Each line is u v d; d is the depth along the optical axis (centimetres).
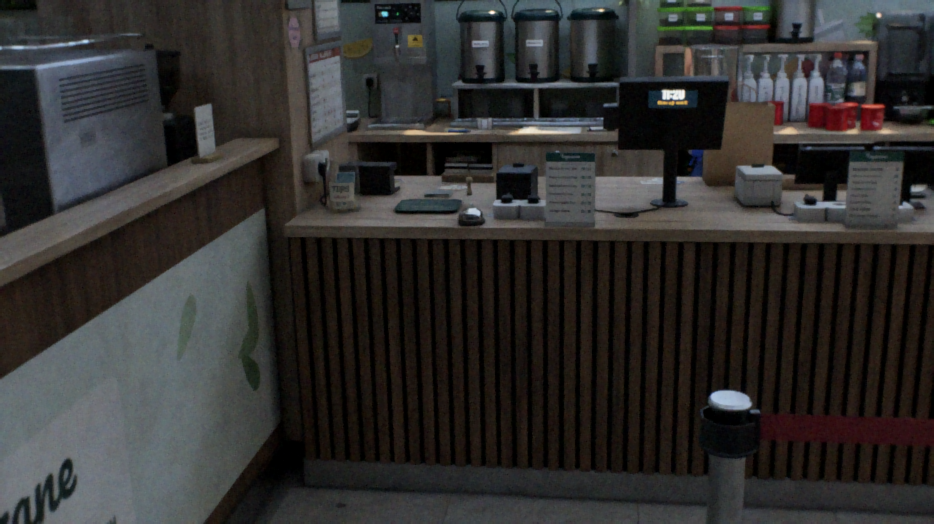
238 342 299.3
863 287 290.1
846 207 289.2
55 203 217.6
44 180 216.0
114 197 228.8
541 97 538.5
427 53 516.5
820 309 293.6
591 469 319.4
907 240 284.3
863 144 505.4
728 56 472.3
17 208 218.7
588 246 297.8
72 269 206.0
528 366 313.3
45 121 213.2
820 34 516.5
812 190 340.9
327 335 317.0
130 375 231.6
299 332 318.0
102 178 237.5
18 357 187.5
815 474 307.6
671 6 502.5
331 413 327.0
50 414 198.5
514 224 302.7
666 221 302.2
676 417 311.3
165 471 250.8
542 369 310.3
